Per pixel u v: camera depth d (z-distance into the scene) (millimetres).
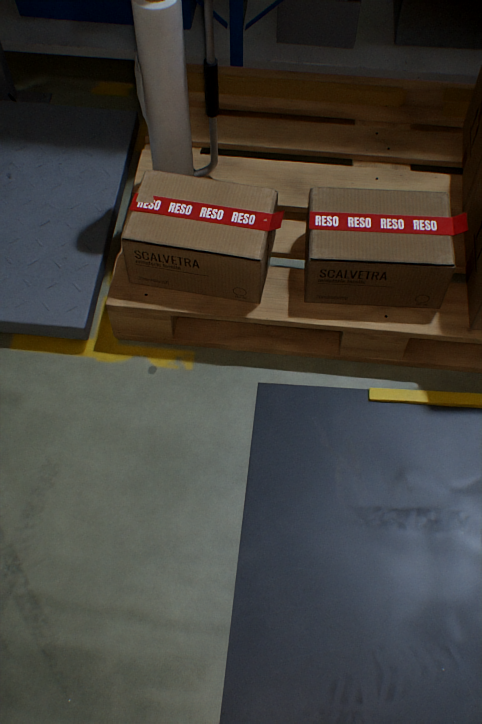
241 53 2172
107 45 2221
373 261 1658
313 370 1876
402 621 1564
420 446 1747
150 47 1582
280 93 2109
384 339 1791
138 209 1726
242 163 2008
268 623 1581
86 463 1761
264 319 1777
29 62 2409
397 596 1589
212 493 1725
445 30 2158
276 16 2280
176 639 1575
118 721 1501
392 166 2030
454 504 1675
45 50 2242
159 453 1772
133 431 1799
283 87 2091
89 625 1589
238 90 2116
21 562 1652
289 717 1493
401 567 1617
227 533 1681
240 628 1580
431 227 1699
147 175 1776
